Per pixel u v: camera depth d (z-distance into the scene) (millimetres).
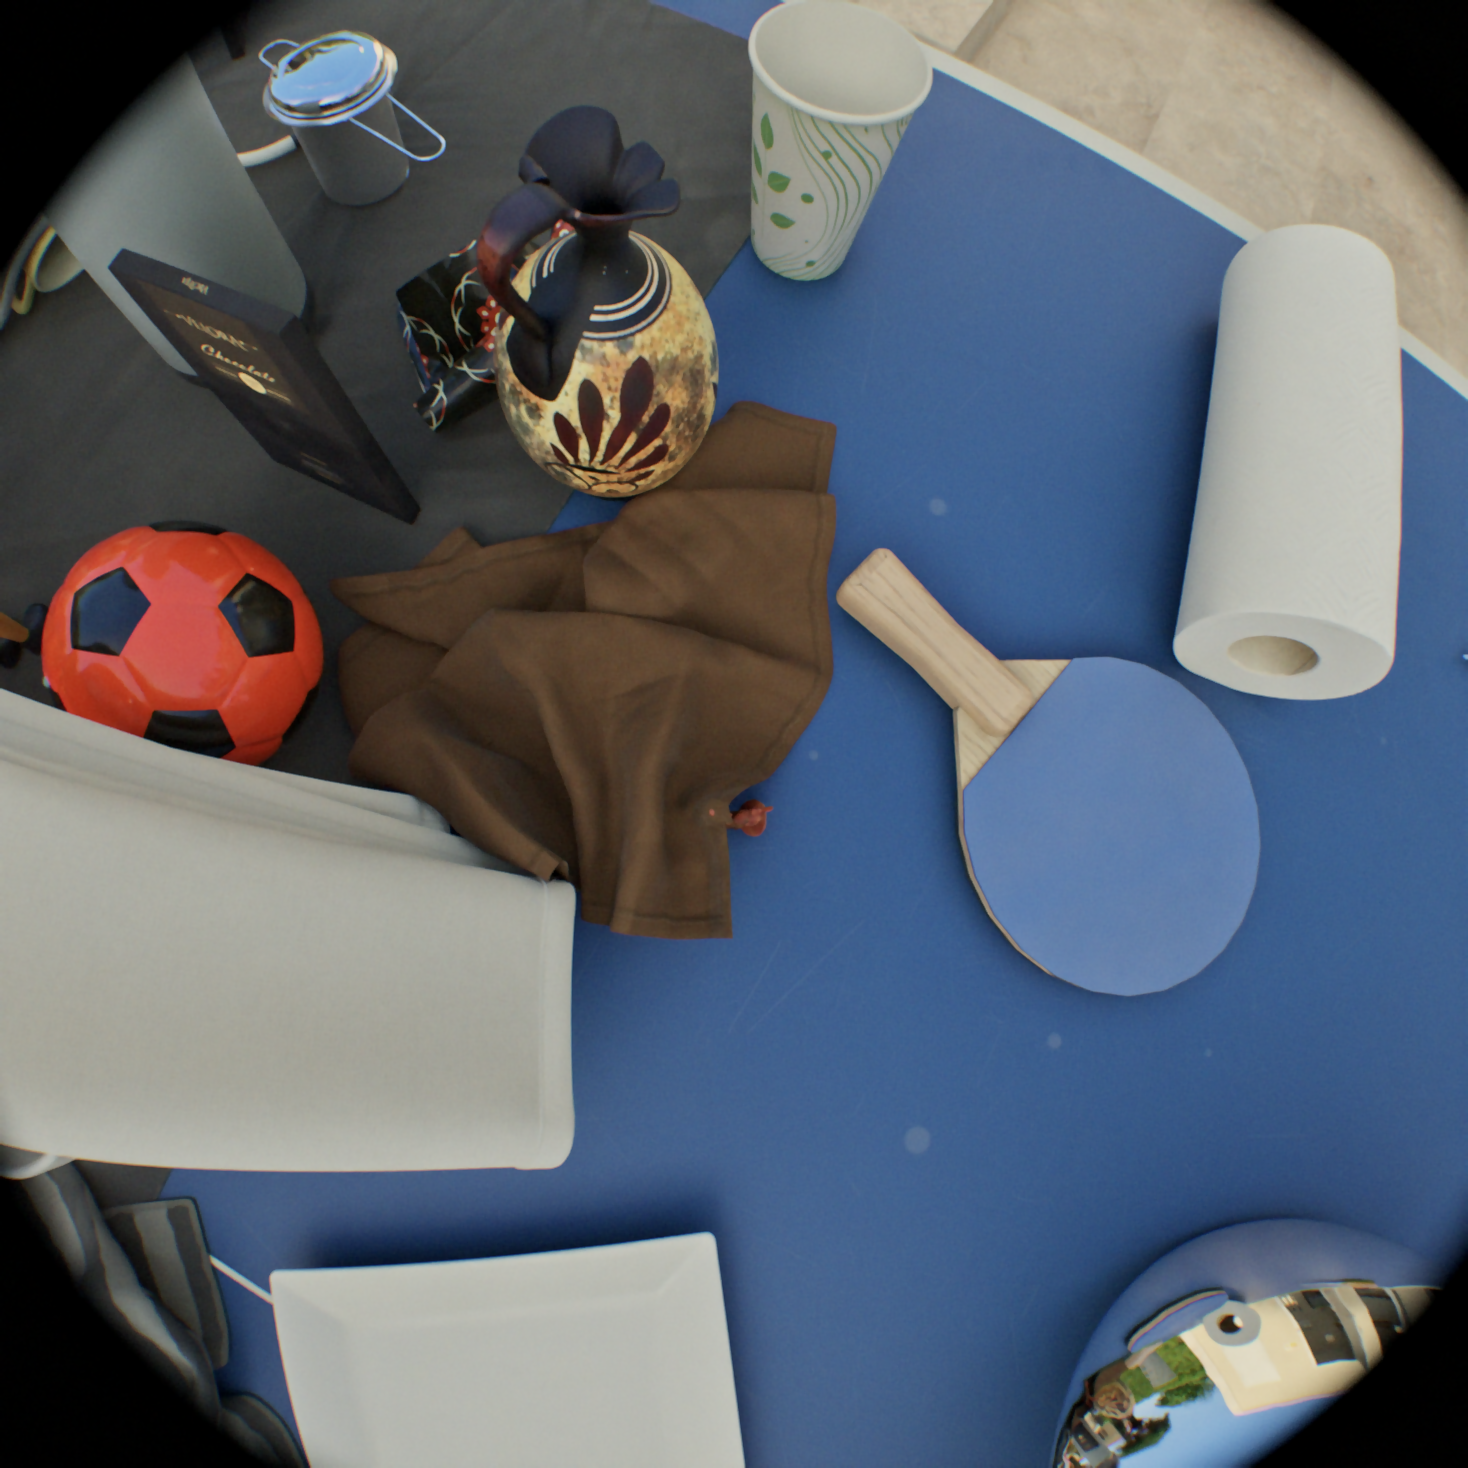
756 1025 319
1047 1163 320
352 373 357
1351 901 359
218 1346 264
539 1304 281
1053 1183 318
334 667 329
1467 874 370
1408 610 398
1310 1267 284
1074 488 387
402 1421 266
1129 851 338
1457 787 379
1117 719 347
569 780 300
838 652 356
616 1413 276
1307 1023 344
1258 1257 294
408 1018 228
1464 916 365
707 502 339
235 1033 194
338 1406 260
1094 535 383
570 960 269
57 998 169
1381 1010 349
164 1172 280
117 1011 177
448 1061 227
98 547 241
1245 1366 249
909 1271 305
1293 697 359
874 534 370
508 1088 234
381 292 368
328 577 337
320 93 307
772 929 328
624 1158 303
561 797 326
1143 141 1465
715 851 295
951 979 331
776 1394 289
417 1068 219
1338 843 364
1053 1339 304
